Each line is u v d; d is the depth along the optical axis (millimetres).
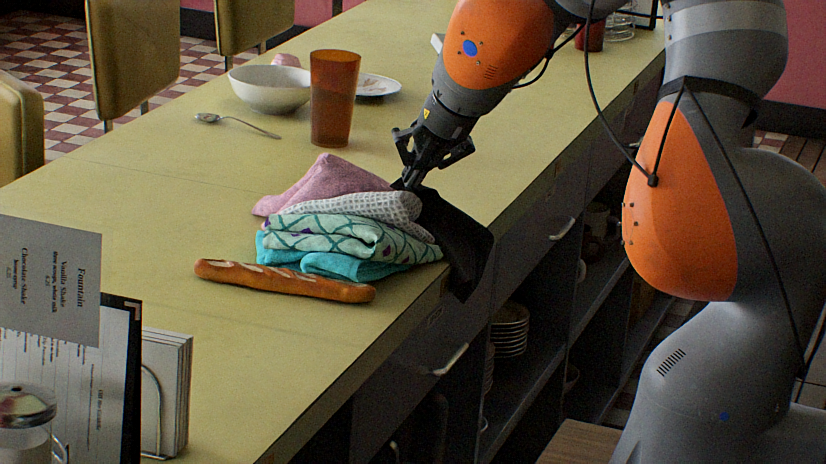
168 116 3195
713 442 2071
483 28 2366
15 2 7861
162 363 1938
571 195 3397
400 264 2566
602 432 2393
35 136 3122
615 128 3693
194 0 7660
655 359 2123
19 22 7703
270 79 3346
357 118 3282
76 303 1643
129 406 1796
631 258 2052
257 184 2882
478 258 2698
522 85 2528
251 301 2419
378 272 2513
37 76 6934
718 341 2084
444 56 2447
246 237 2649
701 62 2052
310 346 2294
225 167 2950
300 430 2111
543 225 3213
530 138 3254
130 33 3934
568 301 3600
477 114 2490
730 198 1994
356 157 3060
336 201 2570
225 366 2215
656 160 2018
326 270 2460
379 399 2439
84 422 1815
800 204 2011
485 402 3322
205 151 3022
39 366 1816
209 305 2393
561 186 3298
